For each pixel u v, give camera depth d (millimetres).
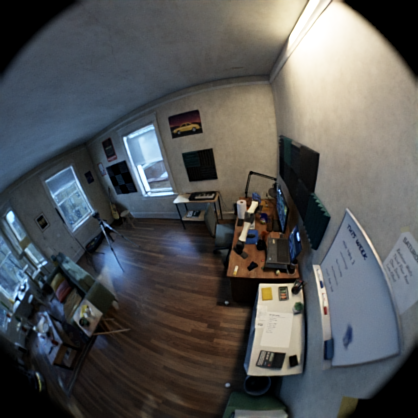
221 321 1436
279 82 1075
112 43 294
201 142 2332
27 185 1357
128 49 431
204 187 2866
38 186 1673
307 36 218
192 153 2465
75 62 257
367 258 278
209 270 2149
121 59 515
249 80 1499
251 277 1169
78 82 483
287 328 688
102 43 246
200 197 2580
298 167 1086
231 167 2475
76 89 553
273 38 455
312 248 810
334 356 221
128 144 2690
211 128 2141
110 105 1378
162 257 2546
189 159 2560
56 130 988
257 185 2540
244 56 851
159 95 1819
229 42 595
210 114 1997
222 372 868
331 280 518
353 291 312
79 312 988
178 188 3040
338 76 239
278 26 287
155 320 1524
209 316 1519
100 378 580
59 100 510
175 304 1726
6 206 831
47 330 650
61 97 495
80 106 890
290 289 943
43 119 545
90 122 1600
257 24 317
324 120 528
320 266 684
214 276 2039
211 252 2459
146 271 2304
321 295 542
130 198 3642
